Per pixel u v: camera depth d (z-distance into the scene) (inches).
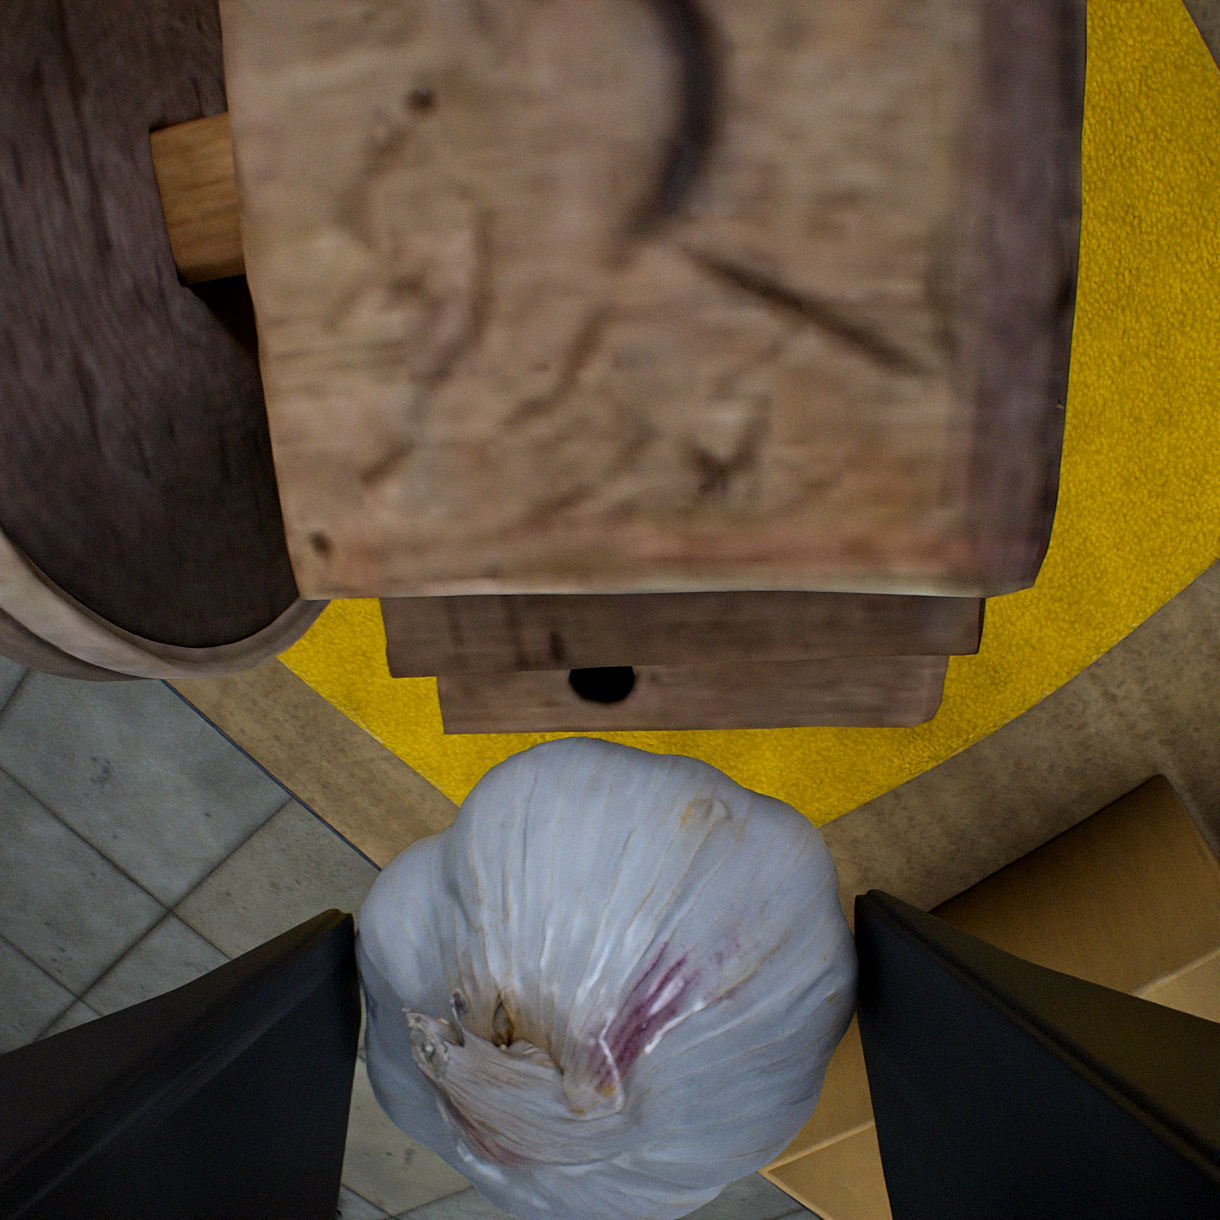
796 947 3.35
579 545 3.20
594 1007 3.05
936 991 2.90
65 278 4.15
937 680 4.88
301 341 2.92
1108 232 7.03
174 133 4.65
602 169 2.52
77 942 71.06
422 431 3.04
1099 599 8.92
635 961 3.08
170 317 5.08
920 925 3.25
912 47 2.19
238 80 2.46
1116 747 9.87
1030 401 2.71
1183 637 9.03
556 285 2.71
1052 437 2.78
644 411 2.91
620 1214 3.48
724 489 3.05
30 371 3.99
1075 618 9.08
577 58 2.34
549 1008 3.08
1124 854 9.62
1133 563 8.65
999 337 2.61
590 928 3.12
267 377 3.00
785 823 3.58
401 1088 3.46
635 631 4.25
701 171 2.50
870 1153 12.62
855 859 11.24
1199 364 7.48
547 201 2.57
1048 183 2.34
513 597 4.24
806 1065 3.38
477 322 2.83
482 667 4.46
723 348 2.79
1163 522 8.36
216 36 5.13
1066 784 10.24
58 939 71.31
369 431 3.06
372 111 2.48
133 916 68.01
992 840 10.81
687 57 2.34
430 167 2.57
